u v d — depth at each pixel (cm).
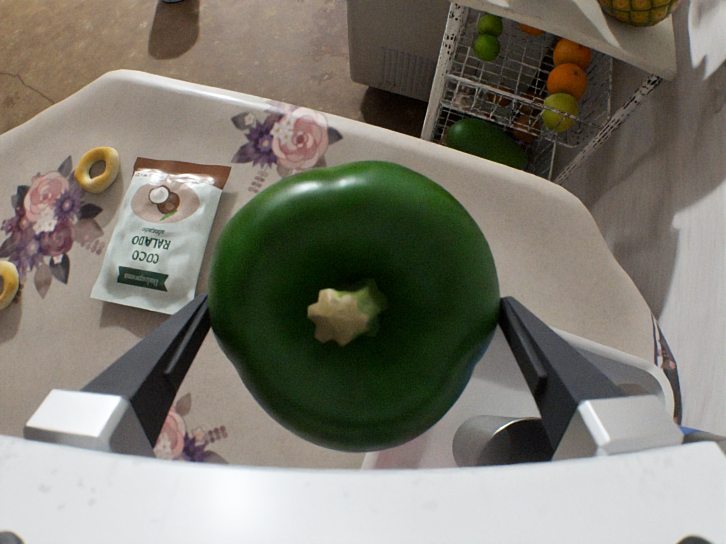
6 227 38.4
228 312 8.5
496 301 9.6
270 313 8.6
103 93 42.0
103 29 148.9
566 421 7.1
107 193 39.4
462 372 9.3
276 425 33.6
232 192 39.3
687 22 46.4
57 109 41.9
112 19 150.4
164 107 41.3
